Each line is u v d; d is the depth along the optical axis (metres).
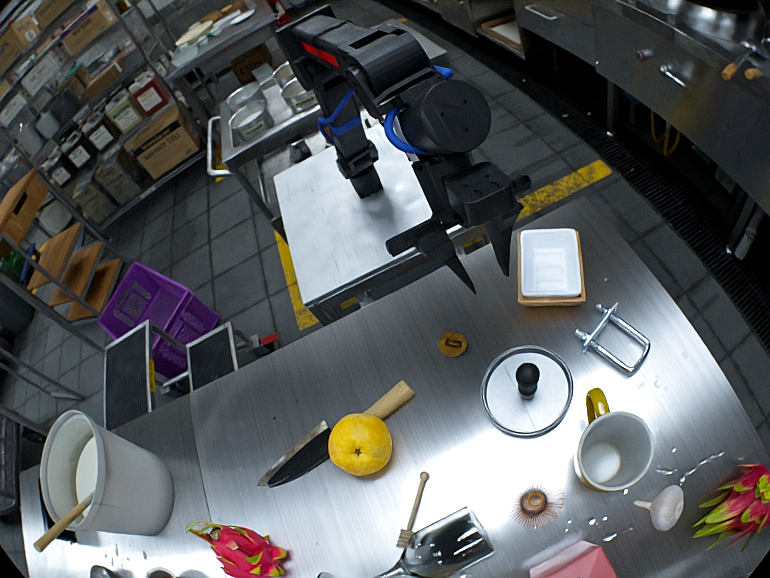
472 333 0.603
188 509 0.569
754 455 0.349
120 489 0.472
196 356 1.439
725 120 0.918
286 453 0.581
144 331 1.289
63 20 1.831
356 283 0.804
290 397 0.635
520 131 1.956
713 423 0.403
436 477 0.504
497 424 0.516
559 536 0.408
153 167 2.556
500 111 2.087
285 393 0.642
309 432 0.589
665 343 0.491
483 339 0.592
